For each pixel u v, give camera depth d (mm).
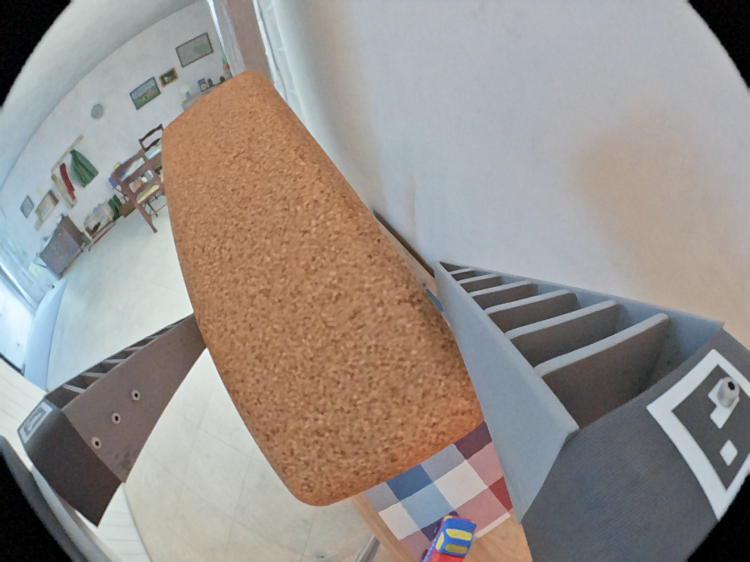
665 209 113
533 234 270
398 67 297
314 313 81
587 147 156
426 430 71
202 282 86
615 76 95
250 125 103
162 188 2170
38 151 1188
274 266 85
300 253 85
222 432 1124
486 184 298
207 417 1175
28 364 1451
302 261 85
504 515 271
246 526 813
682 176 87
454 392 73
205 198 94
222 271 86
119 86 1885
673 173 93
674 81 52
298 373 77
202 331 84
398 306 80
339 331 79
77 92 1292
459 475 327
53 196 1913
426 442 70
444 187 380
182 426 1138
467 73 216
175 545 646
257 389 76
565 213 215
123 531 503
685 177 84
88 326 1711
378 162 529
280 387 76
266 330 80
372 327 79
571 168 183
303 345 79
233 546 727
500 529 258
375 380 75
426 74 266
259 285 84
